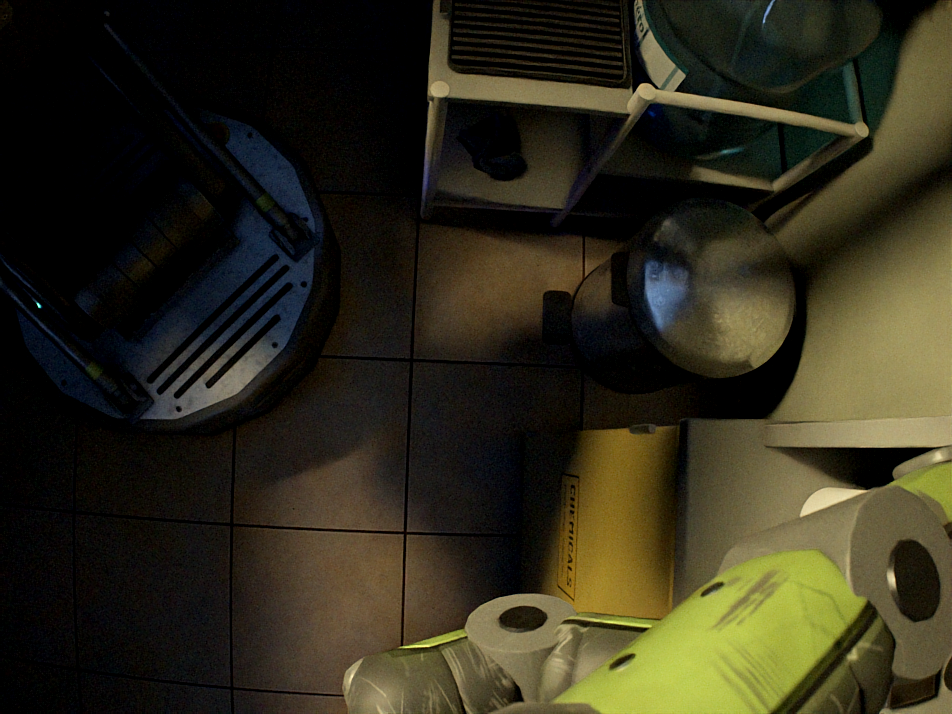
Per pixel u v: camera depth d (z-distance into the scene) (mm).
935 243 696
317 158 1256
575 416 1254
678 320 892
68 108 1222
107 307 863
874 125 802
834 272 915
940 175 679
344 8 1288
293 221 963
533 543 1050
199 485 1186
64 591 1144
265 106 1257
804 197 993
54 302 831
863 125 782
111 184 971
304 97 1264
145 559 1165
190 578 1169
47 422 1169
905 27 710
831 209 919
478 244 1267
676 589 488
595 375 1238
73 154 969
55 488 1160
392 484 1216
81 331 866
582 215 1197
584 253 1284
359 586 1195
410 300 1247
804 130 983
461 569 1213
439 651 82
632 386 1178
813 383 966
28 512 1150
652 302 896
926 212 710
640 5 802
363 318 1237
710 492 485
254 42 1266
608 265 1056
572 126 1181
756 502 488
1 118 1207
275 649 1171
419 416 1230
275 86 1261
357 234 1249
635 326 925
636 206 1178
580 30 801
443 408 1235
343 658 1180
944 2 628
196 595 1167
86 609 1145
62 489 1161
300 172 998
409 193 1264
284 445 1205
